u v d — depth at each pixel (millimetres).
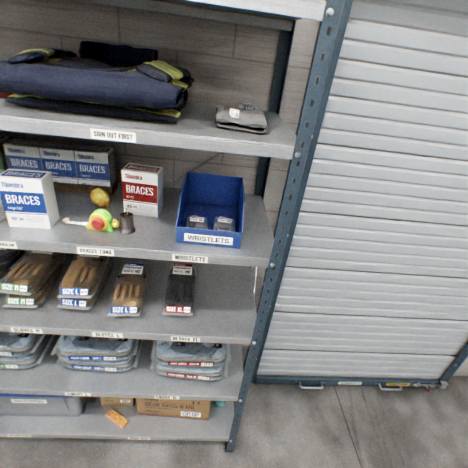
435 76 1149
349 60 1121
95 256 1282
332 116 1210
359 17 1049
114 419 1569
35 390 1296
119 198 1206
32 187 895
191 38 1079
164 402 1552
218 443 1671
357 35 1076
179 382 1405
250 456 1635
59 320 1134
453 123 1241
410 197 1407
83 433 1508
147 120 823
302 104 1203
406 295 1699
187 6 1013
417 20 1059
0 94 859
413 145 1282
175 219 1119
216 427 1611
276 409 1873
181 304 1206
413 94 1177
